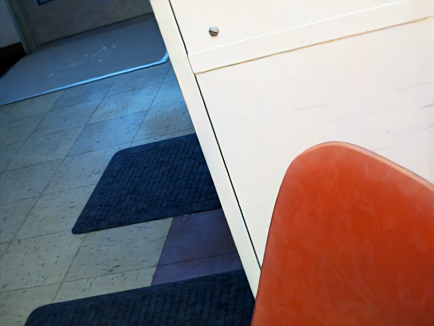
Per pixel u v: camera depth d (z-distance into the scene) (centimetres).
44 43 502.4
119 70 389.9
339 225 62.8
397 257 55.7
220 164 90.7
